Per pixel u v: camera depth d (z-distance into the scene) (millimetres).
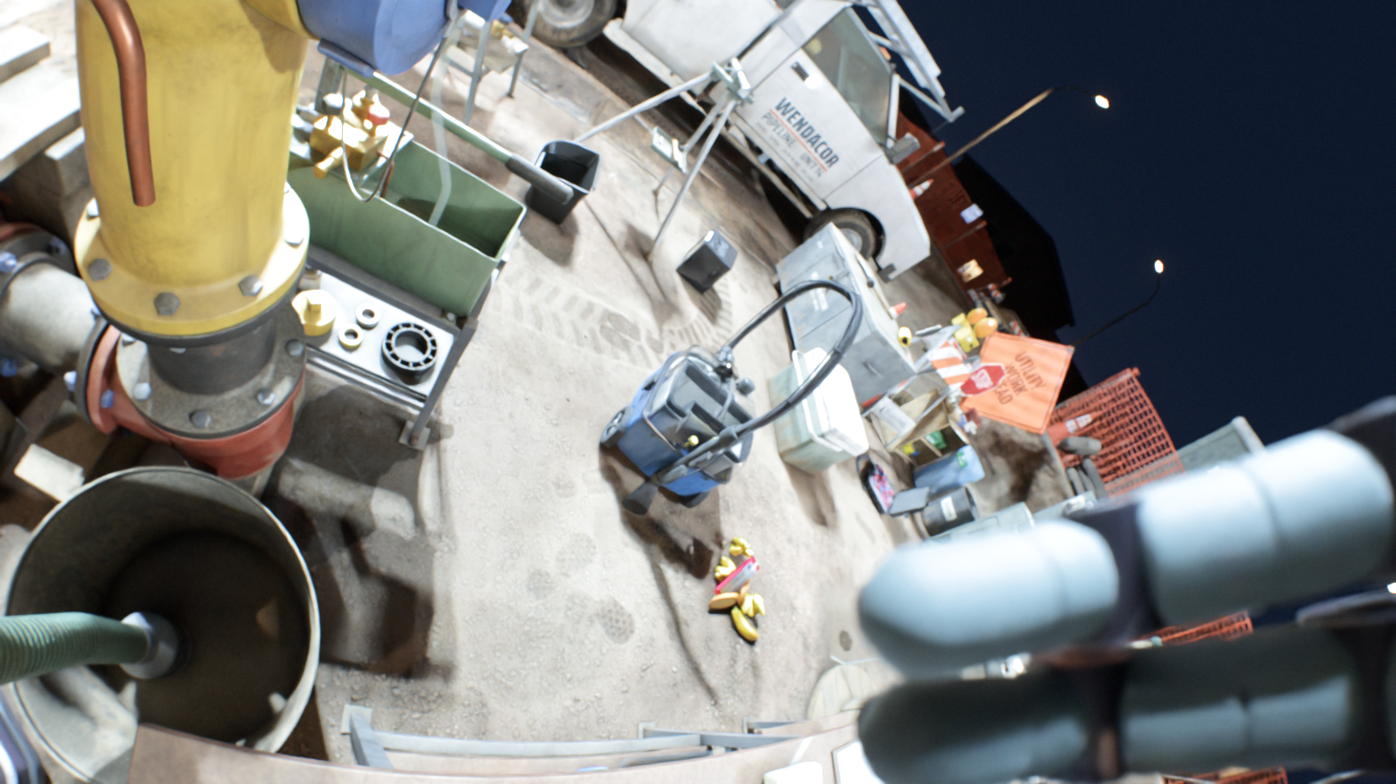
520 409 1322
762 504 2014
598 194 2222
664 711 1177
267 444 566
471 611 948
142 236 200
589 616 1172
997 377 3475
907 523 3315
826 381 2250
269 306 362
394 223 557
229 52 153
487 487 1133
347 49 180
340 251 579
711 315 2480
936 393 3530
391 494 931
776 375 2559
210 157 200
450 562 968
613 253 2068
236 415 434
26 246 235
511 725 873
